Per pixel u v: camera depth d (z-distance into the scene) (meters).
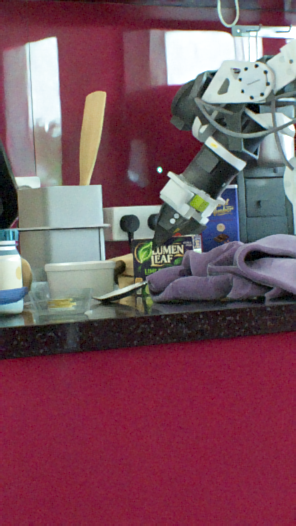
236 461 1.557
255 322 1.556
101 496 1.472
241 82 1.873
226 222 3.270
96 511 1.469
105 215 3.321
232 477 1.554
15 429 1.425
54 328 1.433
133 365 1.496
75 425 1.459
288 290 1.644
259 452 1.573
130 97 3.384
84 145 2.400
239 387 1.562
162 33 3.434
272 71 1.863
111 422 1.481
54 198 2.302
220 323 1.533
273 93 1.854
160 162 3.421
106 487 1.475
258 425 1.573
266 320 1.564
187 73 3.466
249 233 3.330
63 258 2.307
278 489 1.584
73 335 1.444
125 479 1.487
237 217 3.263
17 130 3.233
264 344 1.580
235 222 3.262
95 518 1.468
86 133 2.401
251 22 3.566
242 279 1.679
